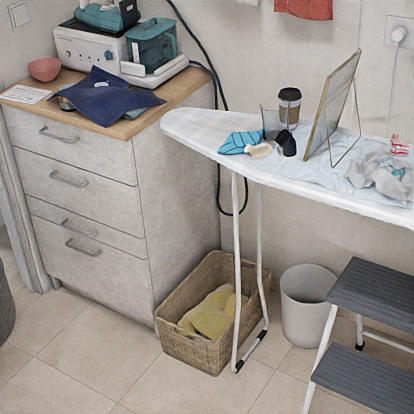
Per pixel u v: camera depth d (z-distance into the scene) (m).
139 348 2.356
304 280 2.356
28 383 2.254
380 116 1.897
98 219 2.159
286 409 2.106
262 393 2.163
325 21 1.837
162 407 2.140
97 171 2.023
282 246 2.410
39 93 2.075
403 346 2.143
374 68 1.829
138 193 1.989
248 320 2.308
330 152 1.592
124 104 1.900
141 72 2.016
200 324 2.265
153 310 2.278
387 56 1.788
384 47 1.779
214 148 1.736
